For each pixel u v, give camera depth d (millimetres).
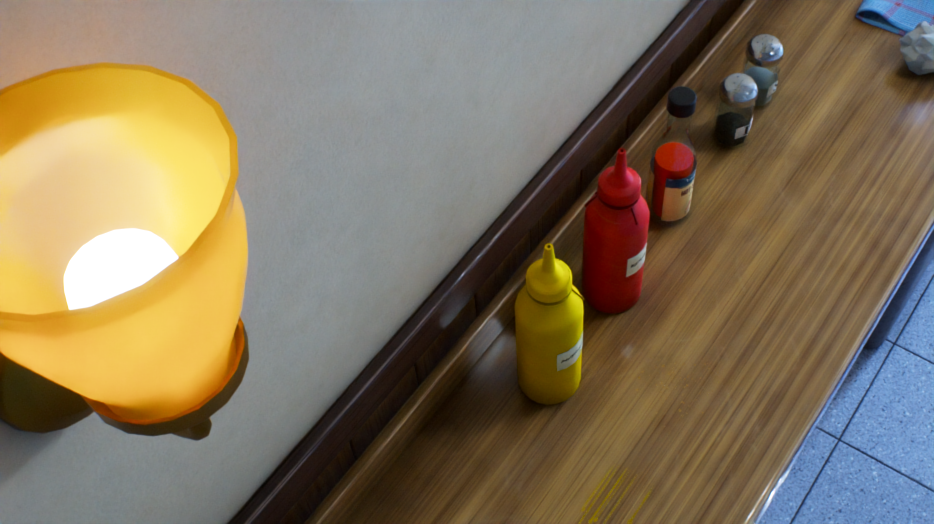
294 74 666
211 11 581
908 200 1185
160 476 746
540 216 1076
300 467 887
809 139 1237
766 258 1144
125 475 710
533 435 1031
